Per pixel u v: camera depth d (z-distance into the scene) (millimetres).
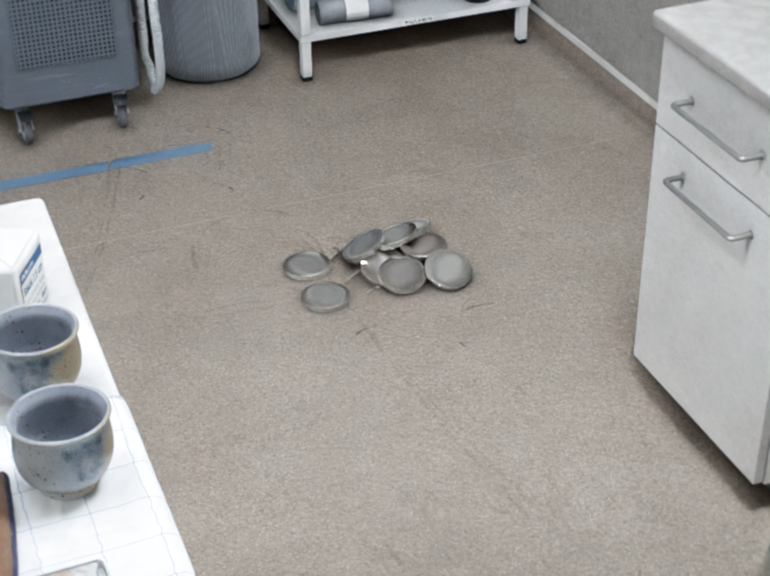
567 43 3917
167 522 1254
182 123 3667
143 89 3836
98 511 1267
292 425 2646
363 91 3806
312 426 2643
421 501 2469
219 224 3248
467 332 2883
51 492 1257
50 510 1269
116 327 2916
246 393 2728
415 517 2436
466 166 3456
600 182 3382
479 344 2849
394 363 2800
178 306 2976
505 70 3901
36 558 1219
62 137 3613
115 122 3677
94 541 1235
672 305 2524
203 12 3736
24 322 1408
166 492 2498
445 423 2644
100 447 1252
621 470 2528
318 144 3561
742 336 2328
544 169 3438
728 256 2317
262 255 3136
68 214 3295
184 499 2482
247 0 3800
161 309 2968
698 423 2526
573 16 3860
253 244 3174
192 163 3489
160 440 2616
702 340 2452
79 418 1311
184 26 3763
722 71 2184
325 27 3833
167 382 2760
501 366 2787
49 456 1231
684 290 2474
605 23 3702
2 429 1364
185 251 3154
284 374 2776
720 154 2276
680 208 2428
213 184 3401
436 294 2999
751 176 2207
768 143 2145
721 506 2447
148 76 3711
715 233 2340
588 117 3661
